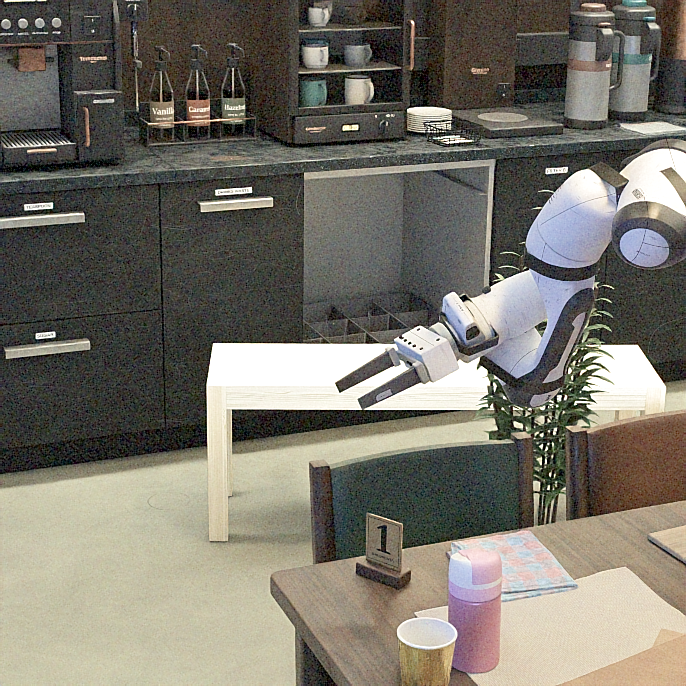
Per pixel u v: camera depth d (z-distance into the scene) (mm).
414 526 2432
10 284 4143
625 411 4200
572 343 2264
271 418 4662
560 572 2208
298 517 4132
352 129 4561
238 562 3871
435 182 5000
